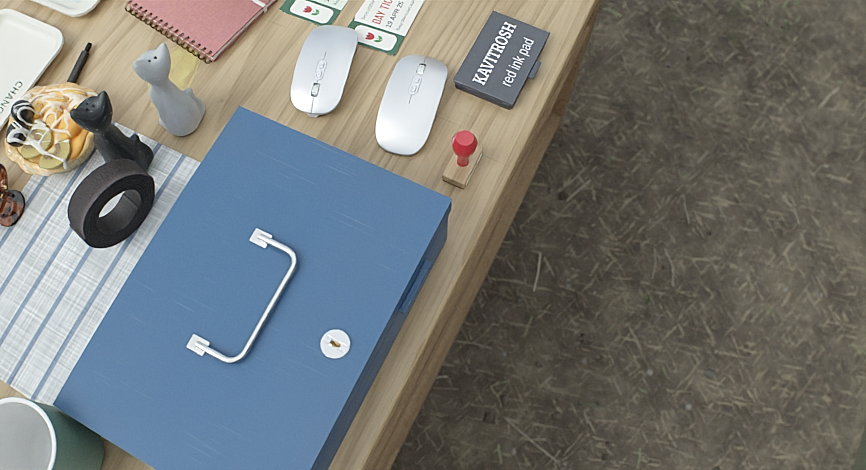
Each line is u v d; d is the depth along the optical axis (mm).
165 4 743
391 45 734
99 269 644
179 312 543
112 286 638
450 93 715
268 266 557
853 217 1645
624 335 1541
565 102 1543
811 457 1440
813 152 1708
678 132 1722
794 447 1449
